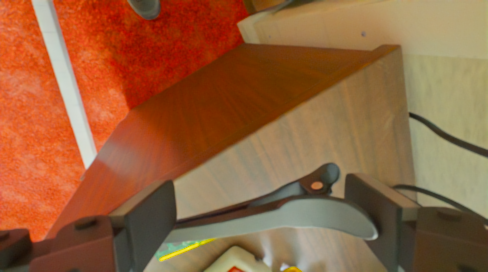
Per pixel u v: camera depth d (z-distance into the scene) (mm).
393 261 66
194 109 360
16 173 666
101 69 612
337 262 311
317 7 327
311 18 326
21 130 623
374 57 197
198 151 233
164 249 217
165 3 587
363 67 194
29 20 533
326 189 88
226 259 231
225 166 199
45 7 433
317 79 235
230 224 95
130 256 70
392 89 211
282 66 323
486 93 175
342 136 219
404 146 248
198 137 262
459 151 225
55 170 691
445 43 180
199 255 237
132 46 608
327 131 212
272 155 207
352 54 243
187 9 605
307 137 209
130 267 70
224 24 643
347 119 212
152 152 294
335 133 215
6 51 546
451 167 246
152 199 83
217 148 200
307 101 194
